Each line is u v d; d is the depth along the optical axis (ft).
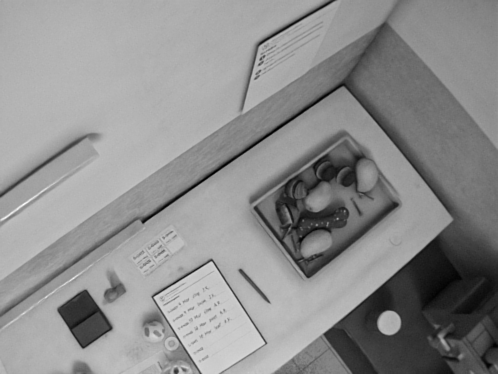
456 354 3.715
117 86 1.902
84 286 4.257
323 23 2.696
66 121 1.878
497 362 3.122
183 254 4.336
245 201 4.458
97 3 1.348
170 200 4.449
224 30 2.058
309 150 4.586
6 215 1.970
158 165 3.240
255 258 4.334
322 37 2.927
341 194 4.472
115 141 2.394
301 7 2.350
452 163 4.066
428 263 4.909
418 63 3.645
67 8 1.280
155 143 2.813
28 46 1.316
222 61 2.361
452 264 5.130
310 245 4.136
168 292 4.202
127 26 1.563
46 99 1.637
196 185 4.614
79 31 1.416
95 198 2.976
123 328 4.174
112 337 4.154
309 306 4.236
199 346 4.094
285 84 3.371
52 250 3.342
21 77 1.426
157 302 4.181
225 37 2.130
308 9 2.433
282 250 4.206
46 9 1.225
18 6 1.142
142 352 4.127
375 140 4.623
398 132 4.566
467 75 3.223
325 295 4.260
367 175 4.252
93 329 4.123
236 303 4.186
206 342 4.103
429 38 3.337
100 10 1.388
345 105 4.708
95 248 4.168
